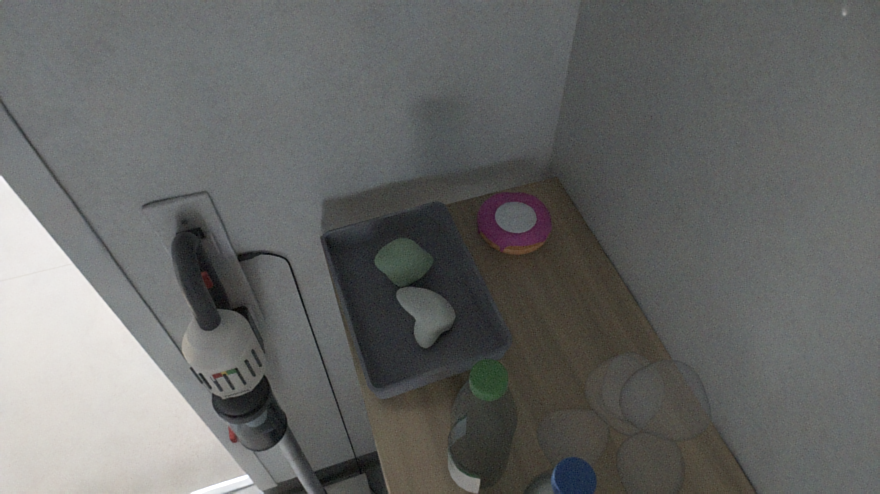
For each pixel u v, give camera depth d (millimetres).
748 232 547
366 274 804
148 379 1840
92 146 662
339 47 668
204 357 745
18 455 1697
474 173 900
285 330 1053
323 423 1388
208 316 742
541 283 797
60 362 1875
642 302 768
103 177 697
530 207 827
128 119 652
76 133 645
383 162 823
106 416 1767
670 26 577
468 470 647
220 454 1699
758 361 579
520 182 951
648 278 738
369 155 805
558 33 752
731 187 553
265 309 988
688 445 664
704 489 635
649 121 651
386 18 660
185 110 666
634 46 642
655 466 650
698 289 644
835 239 457
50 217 706
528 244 799
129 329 904
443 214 832
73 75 597
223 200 782
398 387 667
